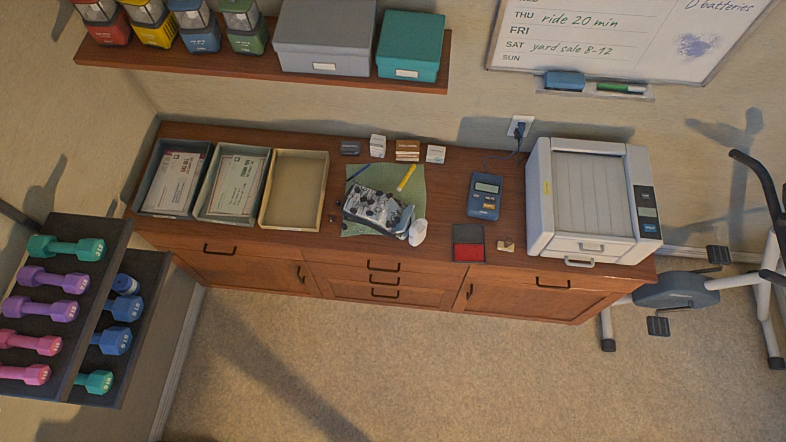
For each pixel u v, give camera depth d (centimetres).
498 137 168.4
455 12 122.4
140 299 137.6
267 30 123.3
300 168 170.5
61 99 130.8
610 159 152.9
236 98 164.4
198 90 162.7
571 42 125.8
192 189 166.6
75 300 116.4
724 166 169.5
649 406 207.2
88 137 142.7
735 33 117.8
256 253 172.5
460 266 162.0
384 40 115.1
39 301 116.3
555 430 202.9
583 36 123.6
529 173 161.8
